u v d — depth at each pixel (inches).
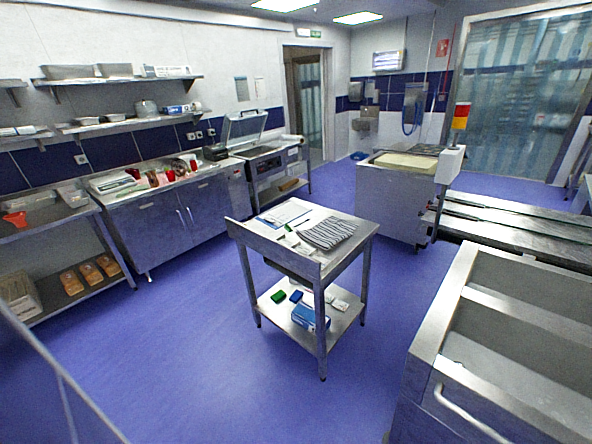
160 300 89.81
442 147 112.66
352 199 152.48
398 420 39.60
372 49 187.29
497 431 27.79
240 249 62.26
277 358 68.33
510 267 46.29
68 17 81.99
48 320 85.21
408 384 34.49
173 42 105.83
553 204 131.76
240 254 63.44
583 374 32.57
